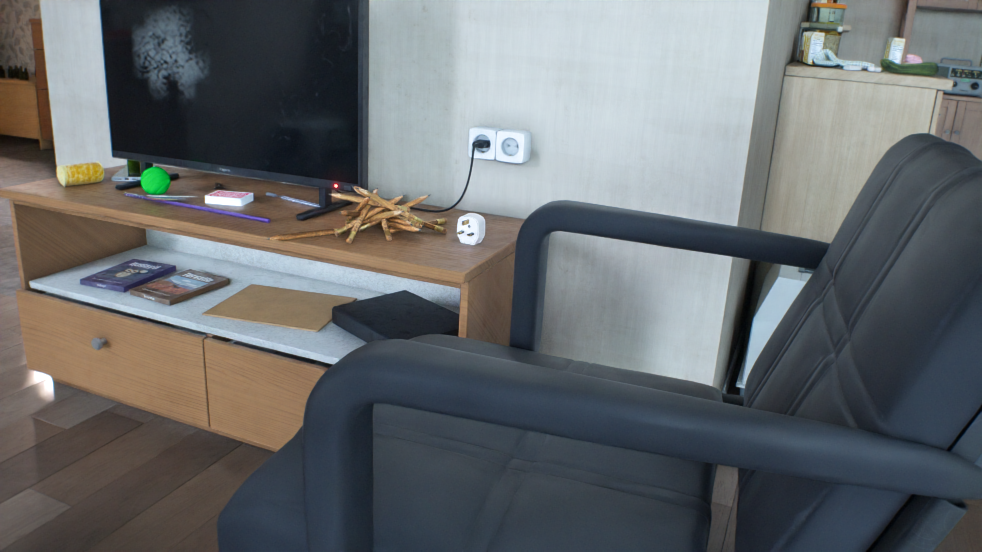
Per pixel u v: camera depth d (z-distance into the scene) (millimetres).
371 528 668
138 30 1734
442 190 1778
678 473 809
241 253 2057
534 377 556
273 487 760
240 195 1723
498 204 1732
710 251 1032
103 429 1763
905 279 577
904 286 573
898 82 2159
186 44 1691
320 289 1905
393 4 1699
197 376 1660
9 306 2439
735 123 1488
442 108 1722
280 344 1581
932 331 513
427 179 1785
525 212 1712
